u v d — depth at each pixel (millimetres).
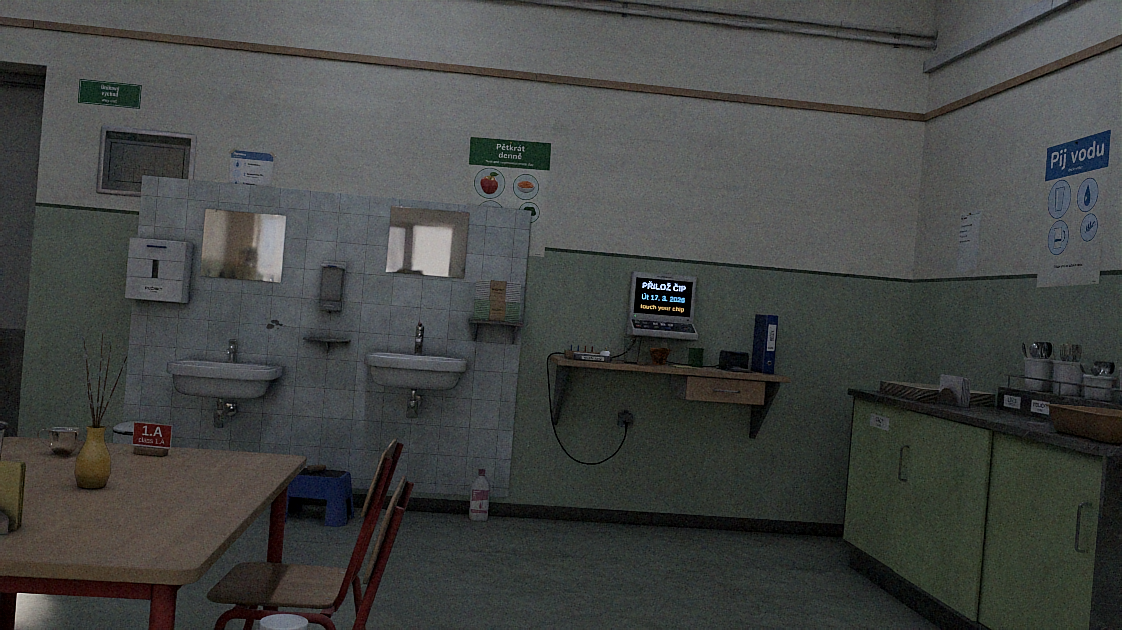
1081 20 4116
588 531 5075
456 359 5077
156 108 5071
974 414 3736
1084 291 3949
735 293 5378
